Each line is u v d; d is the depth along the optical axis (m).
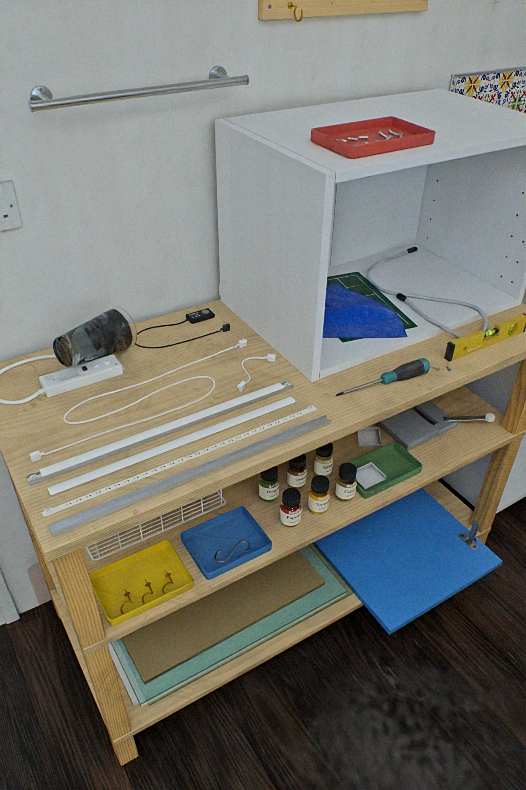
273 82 1.267
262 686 1.558
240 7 1.150
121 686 1.420
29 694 1.530
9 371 1.231
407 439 1.510
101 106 1.116
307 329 1.166
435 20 1.389
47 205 1.161
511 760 1.422
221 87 1.155
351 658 1.620
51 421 1.114
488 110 1.308
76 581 0.991
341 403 1.166
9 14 0.966
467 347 1.283
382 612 1.560
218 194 1.298
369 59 1.355
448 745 1.449
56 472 1.005
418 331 1.333
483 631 1.684
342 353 1.263
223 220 1.316
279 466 1.461
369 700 1.533
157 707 1.383
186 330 1.357
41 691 1.537
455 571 1.659
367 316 1.347
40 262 1.212
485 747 1.445
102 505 0.952
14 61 1.005
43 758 1.413
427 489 1.919
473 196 1.463
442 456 1.495
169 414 1.134
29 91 1.041
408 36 1.375
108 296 1.332
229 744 1.447
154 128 1.189
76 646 1.495
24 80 1.028
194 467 1.017
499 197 1.402
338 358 1.249
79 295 1.294
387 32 1.342
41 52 1.019
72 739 1.448
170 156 1.237
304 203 1.044
